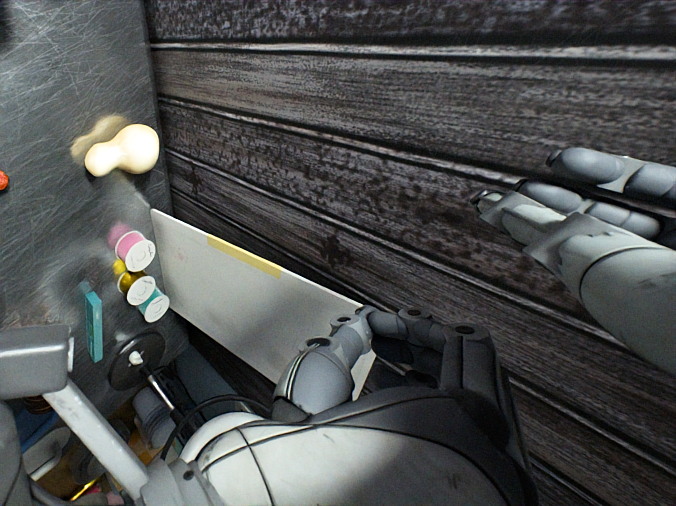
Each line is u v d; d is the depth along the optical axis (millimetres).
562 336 232
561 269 111
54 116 412
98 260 550
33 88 384
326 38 280
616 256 98
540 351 247
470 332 142
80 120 437
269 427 117
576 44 175
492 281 253
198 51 414
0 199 406
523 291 239
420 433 102
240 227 496
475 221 245
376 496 96
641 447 223
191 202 587
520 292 241
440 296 291
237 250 462
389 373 182
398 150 269
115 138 450
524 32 188
